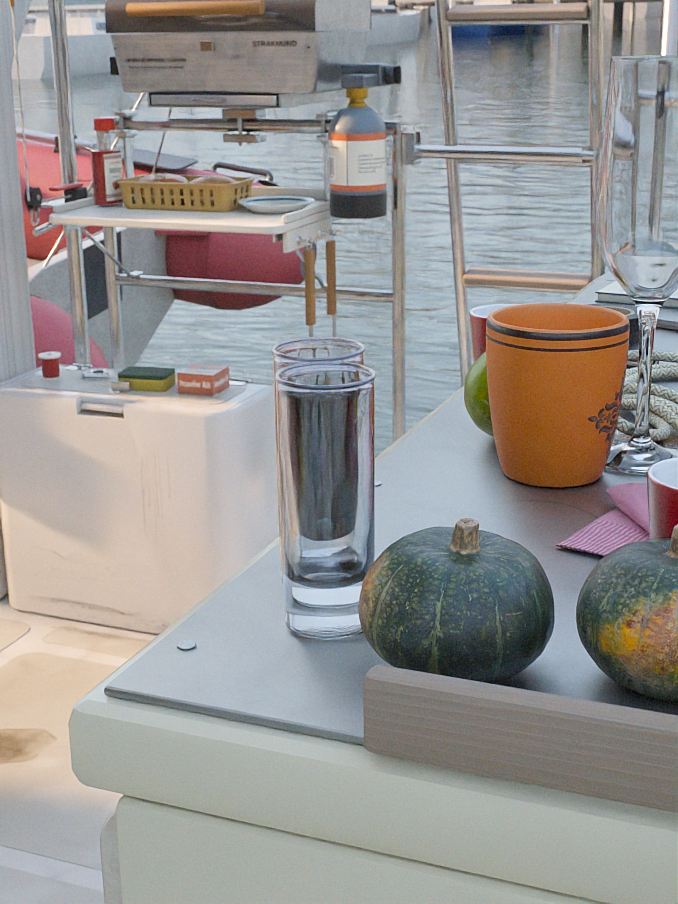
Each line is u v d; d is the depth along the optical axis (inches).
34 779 81.10
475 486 28.12
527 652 18.98
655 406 31.87
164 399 96.09
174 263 162.61
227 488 94.59
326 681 19.87
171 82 92.84
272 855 18.90
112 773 19.59
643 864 16.70
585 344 26.55
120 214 93.32
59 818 77.06
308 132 94.84
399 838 17.99
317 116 93.62
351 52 93.99
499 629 18.66
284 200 95.73
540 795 17.23
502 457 28.35
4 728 87.06
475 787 17.49
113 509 98.12
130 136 100.31
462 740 17.18
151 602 99.25
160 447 95.01
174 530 96.60
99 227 164.81
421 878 18.06
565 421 27.10
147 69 93.12
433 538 19.88
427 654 18.74
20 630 101.19
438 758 17.39
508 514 26.50
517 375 27.09
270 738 18.66
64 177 103.48
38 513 100.85
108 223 91.50
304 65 88.73
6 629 101.39
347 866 18.46
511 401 27.41
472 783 17.54
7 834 75.61
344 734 18.44
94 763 19.67
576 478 27.79
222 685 19.80
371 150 89.56
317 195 99.09
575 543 24.67
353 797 18.08
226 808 18.97
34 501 100.67
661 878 16.67
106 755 19.53
